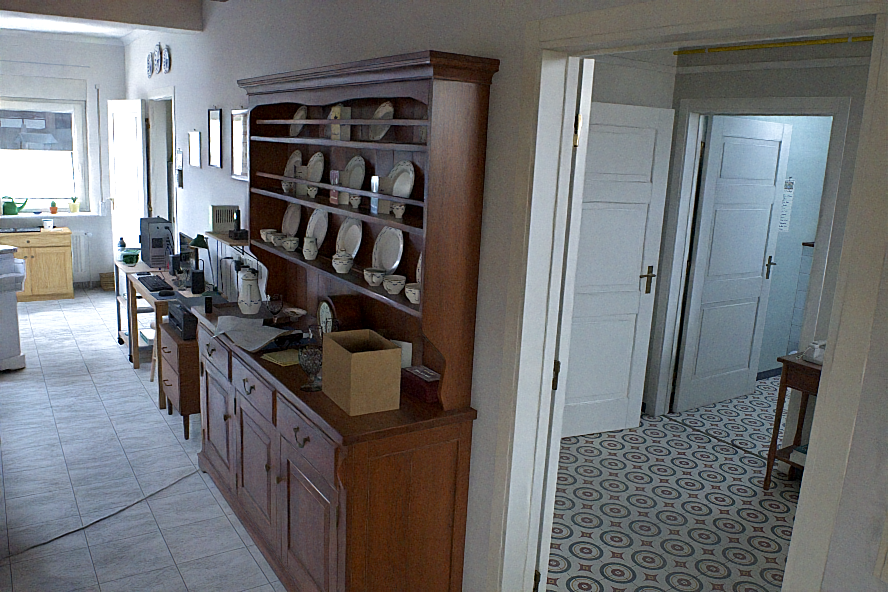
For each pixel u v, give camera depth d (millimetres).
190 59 5339
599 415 4554
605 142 4138
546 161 2139
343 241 3137
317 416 2312
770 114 4134
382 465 2294
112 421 4354
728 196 4829
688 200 4662
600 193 4194
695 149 4597
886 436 1323
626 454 4289
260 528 3030
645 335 4564
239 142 4422
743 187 4903
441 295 2302
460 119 2205
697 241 4751
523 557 2445
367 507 2286
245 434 3106
